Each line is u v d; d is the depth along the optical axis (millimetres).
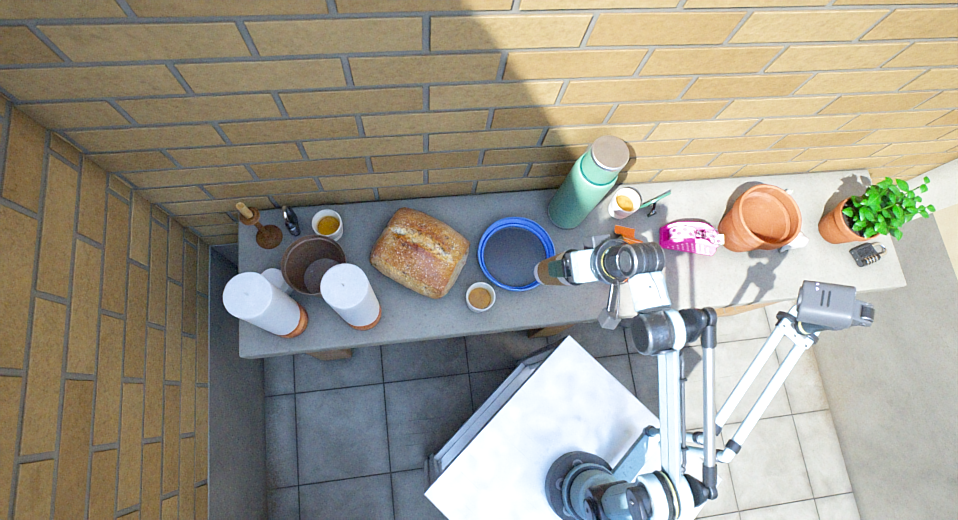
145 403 966
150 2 563
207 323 1285
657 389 1849
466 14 646
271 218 1150
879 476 1722
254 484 1510
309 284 1120
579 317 1176
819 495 1820
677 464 679
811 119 1048
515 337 1836
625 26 702
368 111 828
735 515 1768
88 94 698
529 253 1196
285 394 1700
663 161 1172
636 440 1104
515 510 1107
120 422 885
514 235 1204
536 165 1111
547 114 909
